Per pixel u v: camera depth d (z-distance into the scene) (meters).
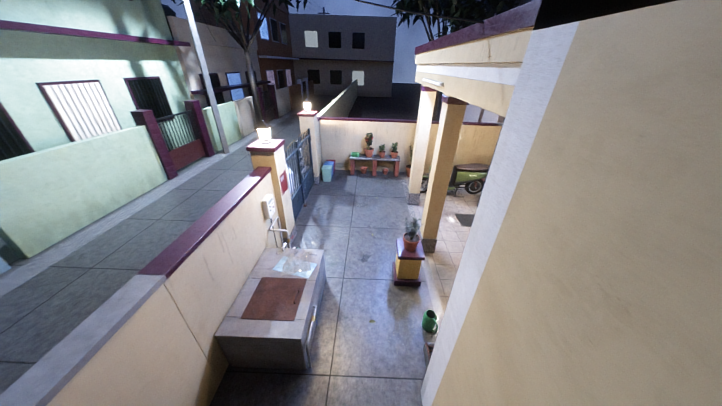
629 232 0.527
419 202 5.484
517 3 6.554
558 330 0.707
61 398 1.083
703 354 0.406
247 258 2.746
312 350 2.596
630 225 0.525
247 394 2.237
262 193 3.072
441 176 3.323
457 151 6.661
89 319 1.307
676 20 0.459
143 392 1.493
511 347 0.926
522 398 0.853
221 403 2.173
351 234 4.380
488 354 1.092
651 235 0.486
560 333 0.700
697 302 0.415
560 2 0.748
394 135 6.480
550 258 0.749
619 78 0.561
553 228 0.741
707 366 0.400
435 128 6.361
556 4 0.764
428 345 2.564
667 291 0.457
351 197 5.591
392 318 2.952
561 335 0.696
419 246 3.314
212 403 2.171
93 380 1.210
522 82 0.921
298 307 2.435
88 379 1.188
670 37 0.467
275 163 3.247
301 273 2.823
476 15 5.487
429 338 2.749
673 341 0.445
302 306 2.446
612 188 0.567
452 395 1.498
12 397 1.001
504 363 0.968
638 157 0.515
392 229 4.551
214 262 2.147
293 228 4.132
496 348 1.029
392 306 3.099
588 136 0.634
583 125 0.651
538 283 0.796
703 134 0.416
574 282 0.660
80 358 1.138
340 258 3.832
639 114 0.516
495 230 1.073
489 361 1.081
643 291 0.496
